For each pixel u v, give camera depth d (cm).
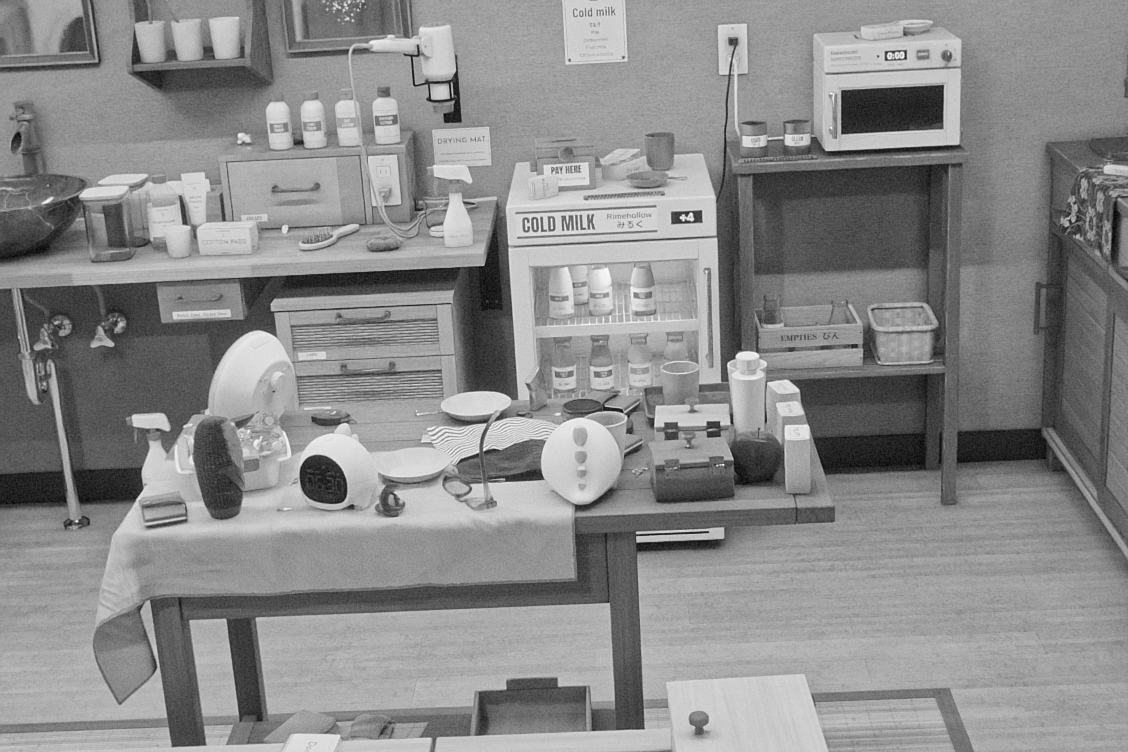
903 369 410.3
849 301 433.9
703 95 417.6
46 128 423.3
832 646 356.3
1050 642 352.8
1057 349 430.5
